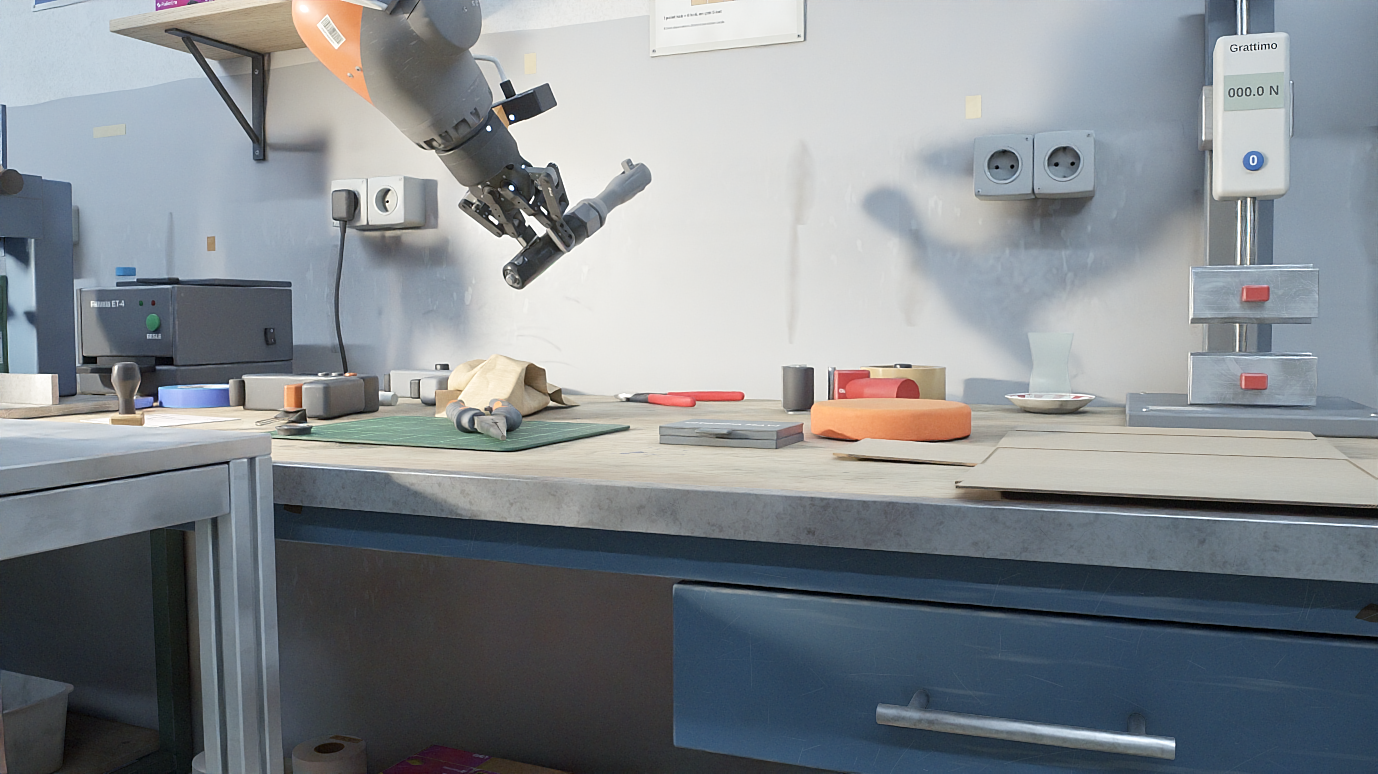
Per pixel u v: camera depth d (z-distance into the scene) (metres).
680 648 0.743
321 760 1.602
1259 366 1.057
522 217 1.205
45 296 1.379
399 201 1.665
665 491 0.702
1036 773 0.656
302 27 1.005
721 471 0.781
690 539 0.735
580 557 0.768
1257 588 0.604
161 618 1.915
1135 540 0.595
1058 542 0.611
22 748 1.721
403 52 0.997
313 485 0.811
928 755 0.681
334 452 0.904
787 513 0.671
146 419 1.209
